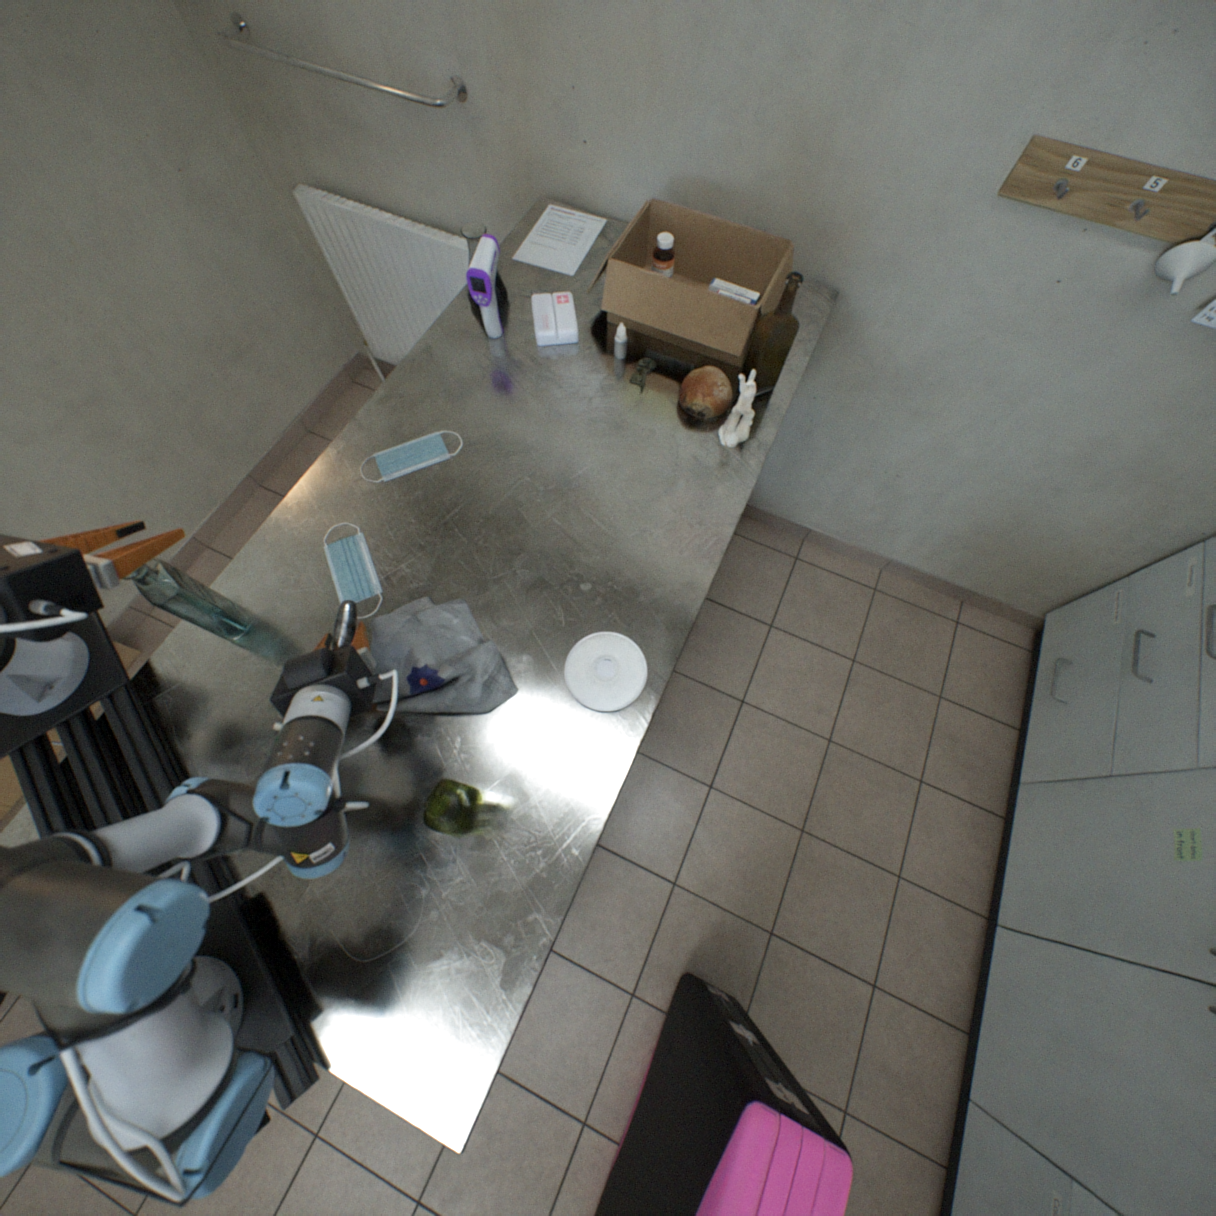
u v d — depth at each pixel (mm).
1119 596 1424
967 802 1585
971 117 829
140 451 1549
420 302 1640
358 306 1786
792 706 1686
